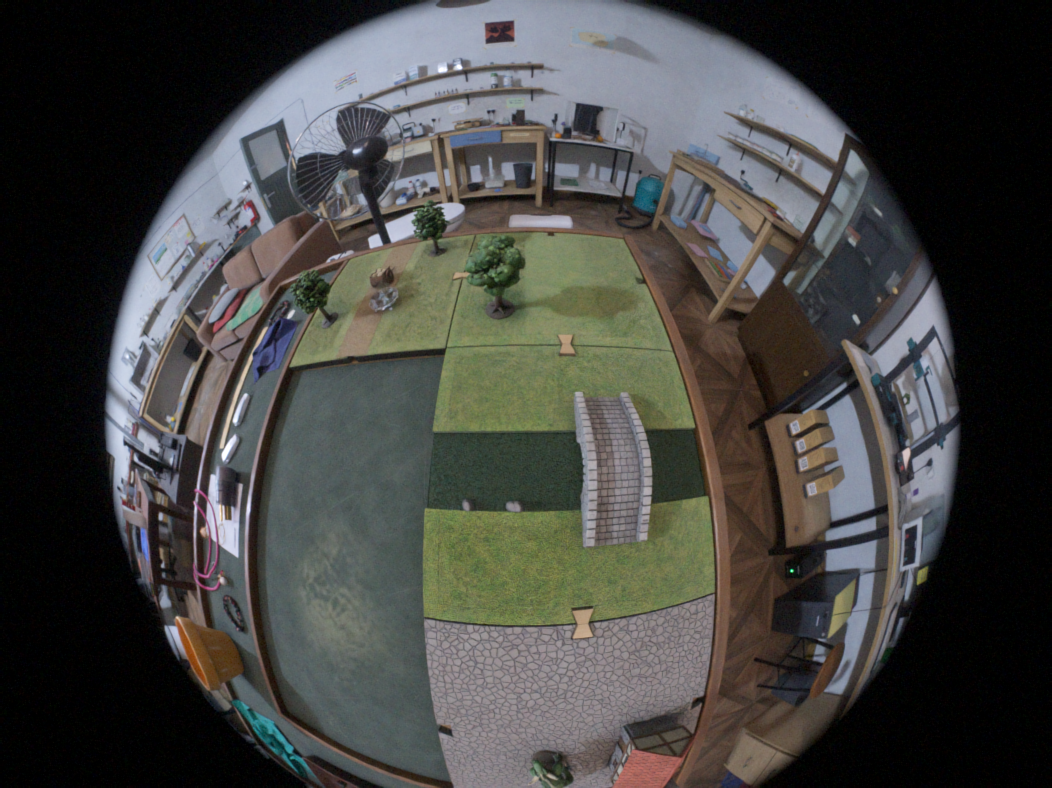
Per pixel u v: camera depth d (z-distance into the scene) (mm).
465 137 1294
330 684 140
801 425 853
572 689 159
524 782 86
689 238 1621
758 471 1020
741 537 892
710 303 1514
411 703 151
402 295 355
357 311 345
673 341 320
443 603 196
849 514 612
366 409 296
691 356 1293
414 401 301
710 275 1389
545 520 231
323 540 226
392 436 283
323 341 322
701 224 1661
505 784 82
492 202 2103
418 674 172
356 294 365
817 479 739
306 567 208
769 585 769
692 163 1024
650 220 1907
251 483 224
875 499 433
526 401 280
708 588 196
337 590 203
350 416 292
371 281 346
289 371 312
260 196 891
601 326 327
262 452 251
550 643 182
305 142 910
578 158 1865
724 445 1079
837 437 787
